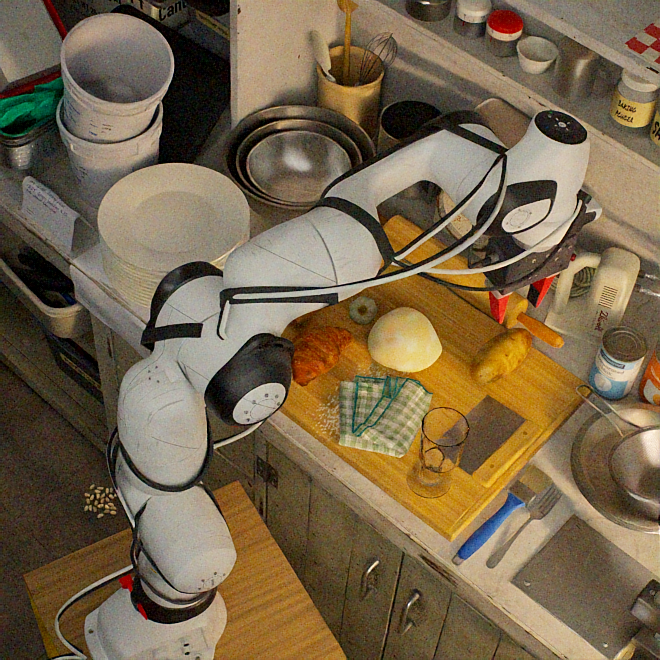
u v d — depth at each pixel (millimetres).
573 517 1943
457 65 2290
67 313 2418
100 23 2132
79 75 2226
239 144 2351
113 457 1660
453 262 2206
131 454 1485
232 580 1967
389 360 2065
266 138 2354
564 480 1992
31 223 2300
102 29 2148
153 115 2303
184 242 2133
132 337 2225
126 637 1813
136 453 1475
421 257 2231
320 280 1379
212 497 1665
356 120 2414
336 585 2311
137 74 2245
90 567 1968
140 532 1627
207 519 1602
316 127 2379
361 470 1971
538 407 2058
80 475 2865
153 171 2222
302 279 1370
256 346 1367
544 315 2219
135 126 2157
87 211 2327
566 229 1594
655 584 1774
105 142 2186
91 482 2854
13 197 2341
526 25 2112
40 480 2850
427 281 2227
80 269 2233
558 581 1868
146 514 1614
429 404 2046
